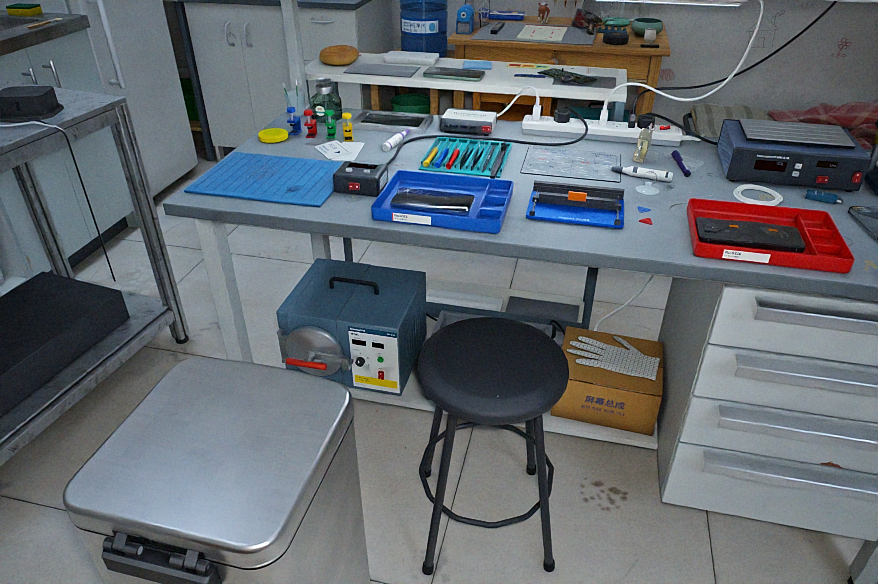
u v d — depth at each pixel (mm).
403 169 1328
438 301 2021
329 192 1223
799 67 2963
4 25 2283
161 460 908
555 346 1299
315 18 2810
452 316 1728
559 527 1523
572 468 1669
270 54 2949
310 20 2789
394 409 1848
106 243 2643
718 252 1022
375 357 1563
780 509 1312
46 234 2039
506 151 1398
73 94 1692
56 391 1694
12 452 1569
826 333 1074
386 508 1567
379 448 1726
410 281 1667
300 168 1318
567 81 1546
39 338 1718
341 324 1531
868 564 1334
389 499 1589
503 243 1076
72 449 1724
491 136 1484
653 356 1564
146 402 1005
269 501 850
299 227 1156
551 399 1183
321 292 1626
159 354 2053
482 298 2035
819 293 993
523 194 1229
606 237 1090
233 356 1442
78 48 2291
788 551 1470
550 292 2343
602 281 2403
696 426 1246
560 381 1216
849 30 2839
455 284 2133
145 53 2728
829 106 2829
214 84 3099
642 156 1344
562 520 1539
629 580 1411
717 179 1285
